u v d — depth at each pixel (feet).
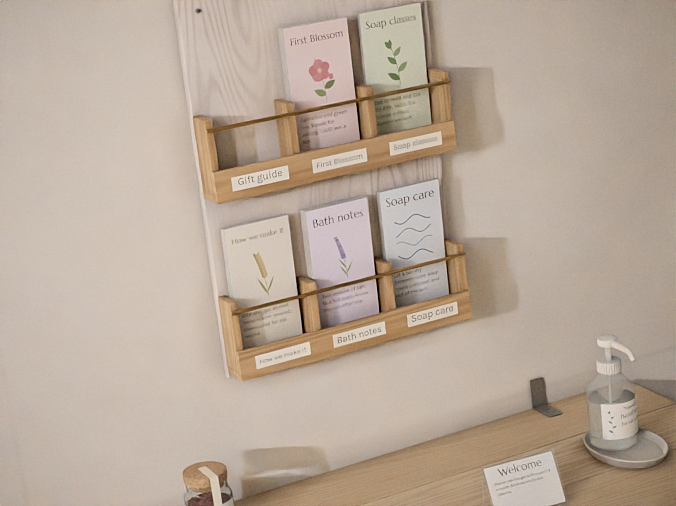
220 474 7.629
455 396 8.592
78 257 7.469
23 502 7.618
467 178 8.322
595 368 8.974
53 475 7.656
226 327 7.768
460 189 8.318
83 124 7.338
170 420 7.868
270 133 7.714
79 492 7.736
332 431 8.297
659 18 8.639
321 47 7.660
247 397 8.031
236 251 7.713
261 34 7.580
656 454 8.103
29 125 7.227
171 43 7.440
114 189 7.474
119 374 7.693
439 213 8.183
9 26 7.088
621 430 8.133
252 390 8.035
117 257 7.556
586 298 8.837
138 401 7.769
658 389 9.212
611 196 8.759
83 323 7.553
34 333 7.456
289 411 8.157
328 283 7.955
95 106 7.344
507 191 8.450
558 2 8.332
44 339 7.484
